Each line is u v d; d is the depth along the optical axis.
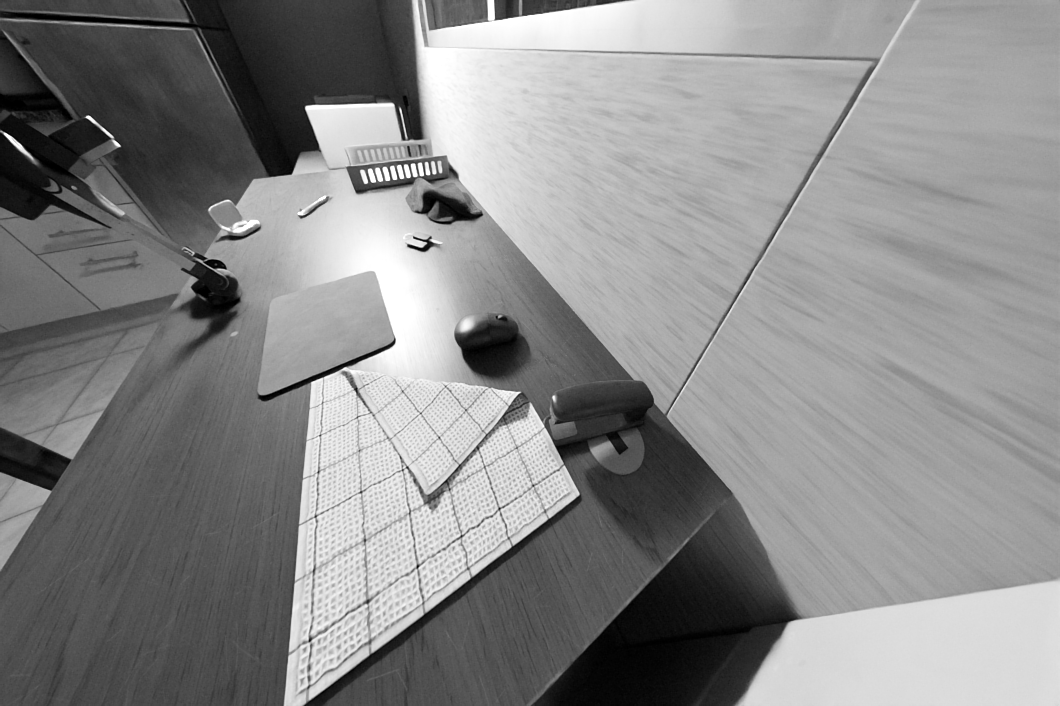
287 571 0.240
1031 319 0.128
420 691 0.197
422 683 0.200
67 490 0.277
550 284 0.550
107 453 0.303
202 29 1.139
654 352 0.348
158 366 0.385
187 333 0.429
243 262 0.571
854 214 0.169
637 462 0.311
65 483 0.282
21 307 1.250
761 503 0.272
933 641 0.153
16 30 0.916
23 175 0.316
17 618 0.216
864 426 0.190
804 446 0.225
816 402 0.210
